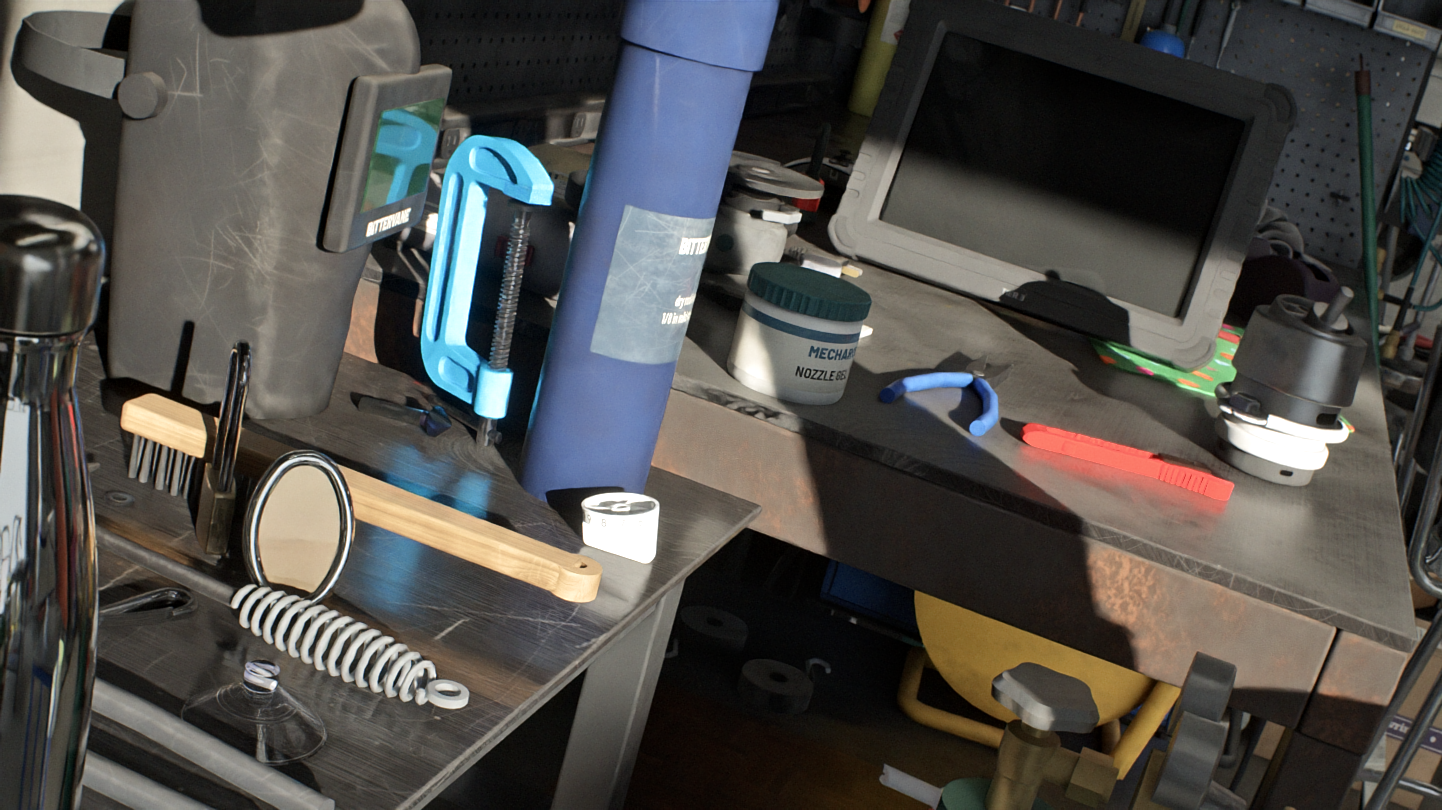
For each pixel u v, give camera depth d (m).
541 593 0.939
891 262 1.694
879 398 1.282
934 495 1.170
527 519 1.030
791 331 1.198
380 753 0.744
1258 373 1.329
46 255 0.439
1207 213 1.623
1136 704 2.040
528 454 1.070
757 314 1.209
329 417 1.103
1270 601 1.111
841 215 1.711
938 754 2.012
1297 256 2.564
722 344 1.311
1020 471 1.201
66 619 0.476
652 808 1.739
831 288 1.225
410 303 1.266
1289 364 1.314
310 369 1.075
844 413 1.223
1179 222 1.629
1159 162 1.638
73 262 0.444
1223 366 1.717
